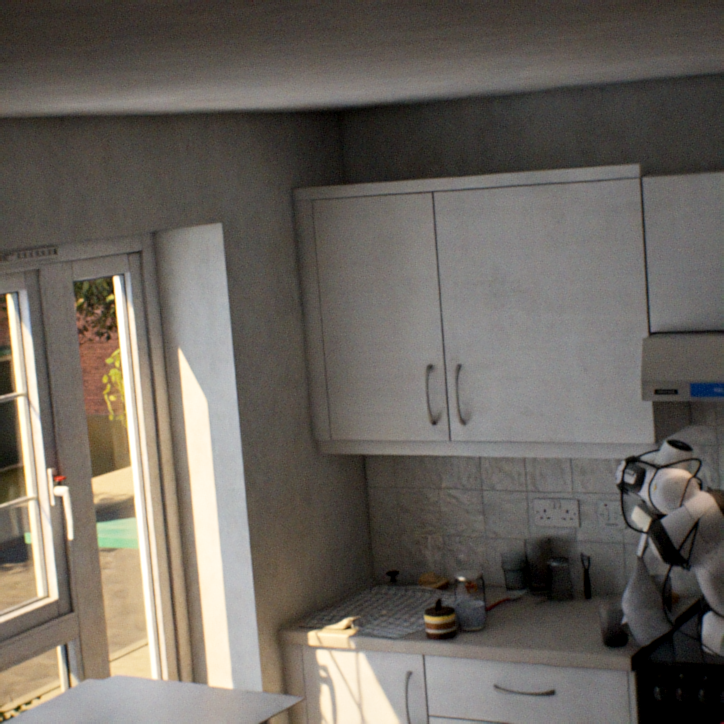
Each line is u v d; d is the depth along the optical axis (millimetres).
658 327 4504
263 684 4825
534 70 3596
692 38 2901
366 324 4931
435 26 2211
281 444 4922
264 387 4844
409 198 4804
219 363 4727
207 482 4806
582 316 4604
